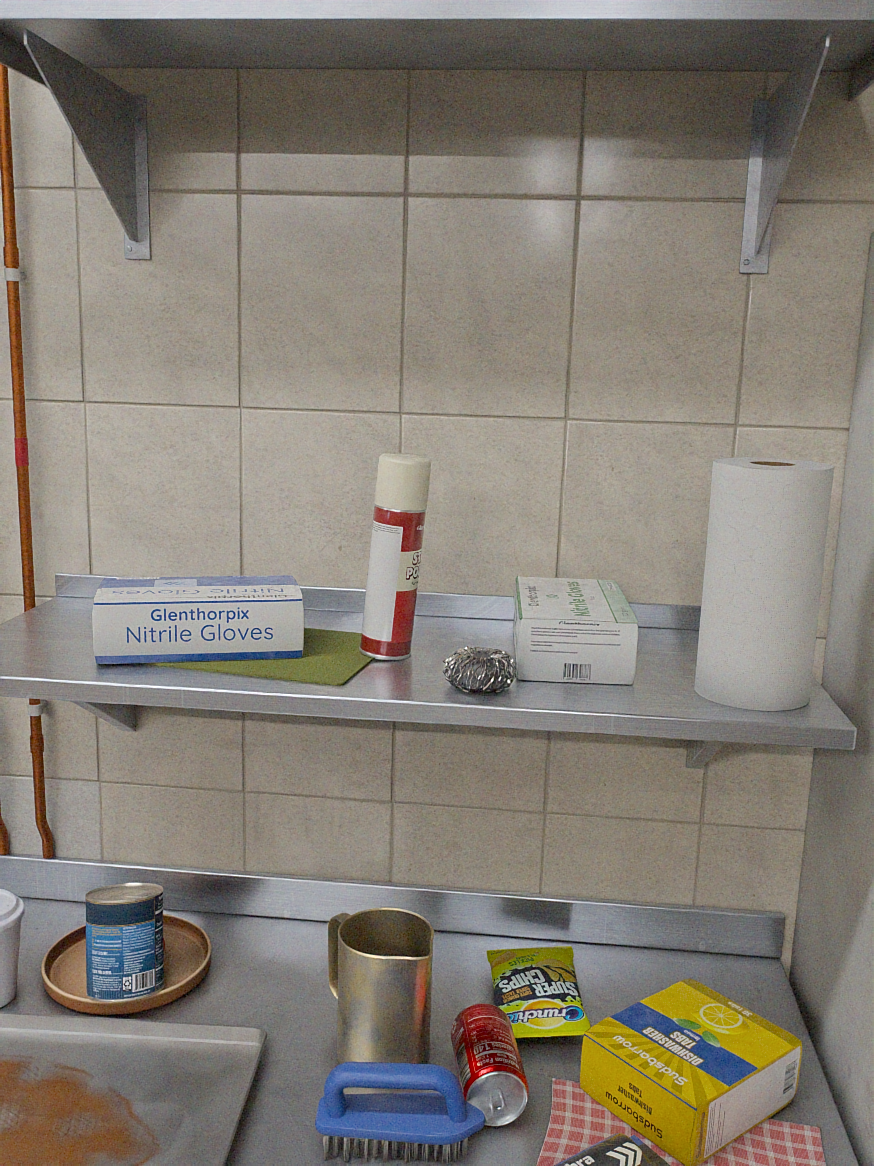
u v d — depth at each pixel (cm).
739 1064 107.0
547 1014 121.9
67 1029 120.0
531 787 140.1
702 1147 102.5
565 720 101.2
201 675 108.4
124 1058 116.0
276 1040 120.2
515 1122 108.5
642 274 125.5
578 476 131.1
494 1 93.4
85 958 133.8
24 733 145.9
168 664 110.9
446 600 134.8
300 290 129.8
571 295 126.8
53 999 126.4
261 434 134.0
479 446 131.6
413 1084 102.2
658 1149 105.2
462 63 119.9
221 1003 126.6
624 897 142.0
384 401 131.6
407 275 128.2
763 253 123.1
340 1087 102.4
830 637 129.7
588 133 122.8
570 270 126.2
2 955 122.7
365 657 115.5
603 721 100.8
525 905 141.7
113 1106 108.7
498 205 125.5
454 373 130.0
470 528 133.8
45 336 134.2
